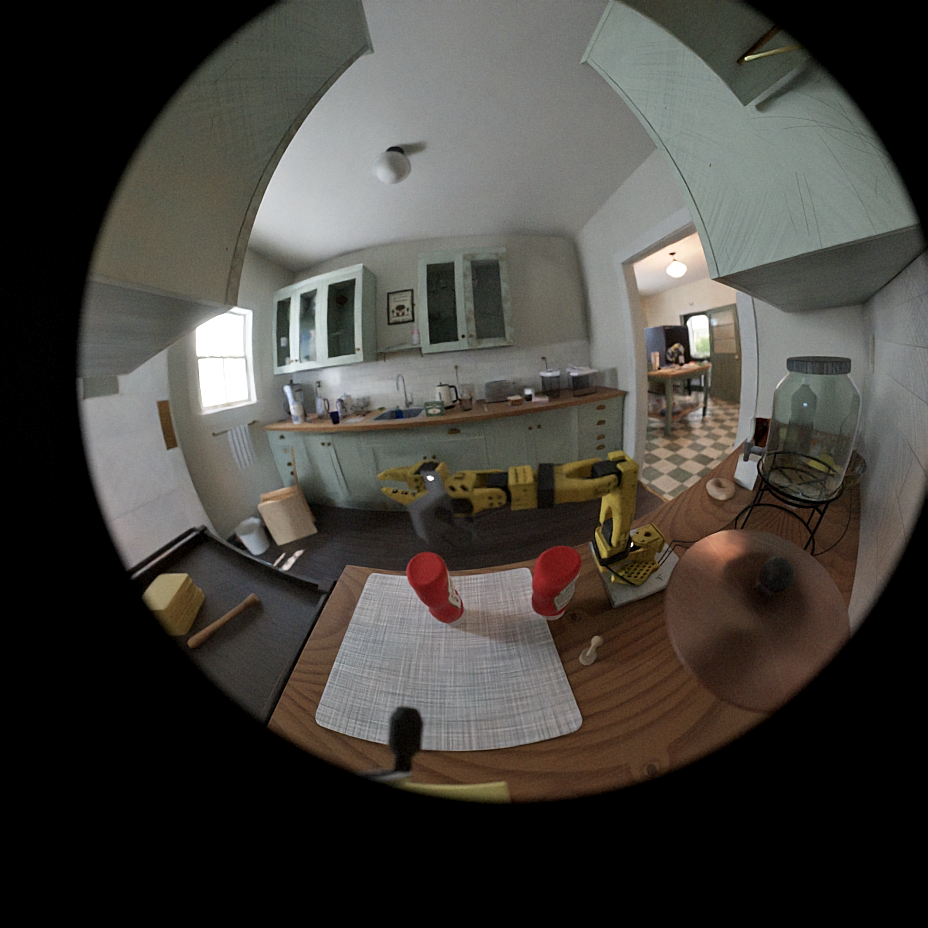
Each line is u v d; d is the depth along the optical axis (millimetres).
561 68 325
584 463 243
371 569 242
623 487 200
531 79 403
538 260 2158
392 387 1919
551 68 331
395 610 165
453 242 1979
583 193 1387
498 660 103
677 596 79
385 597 186
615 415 1754
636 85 144
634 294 1534
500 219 1784
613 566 224
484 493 196
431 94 432
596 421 1717
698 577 84
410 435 1437
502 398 1848
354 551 893
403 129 607
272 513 689
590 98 484
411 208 1376
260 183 83
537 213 1716
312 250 1396
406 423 1385
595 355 2194
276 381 1377
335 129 414
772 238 104
